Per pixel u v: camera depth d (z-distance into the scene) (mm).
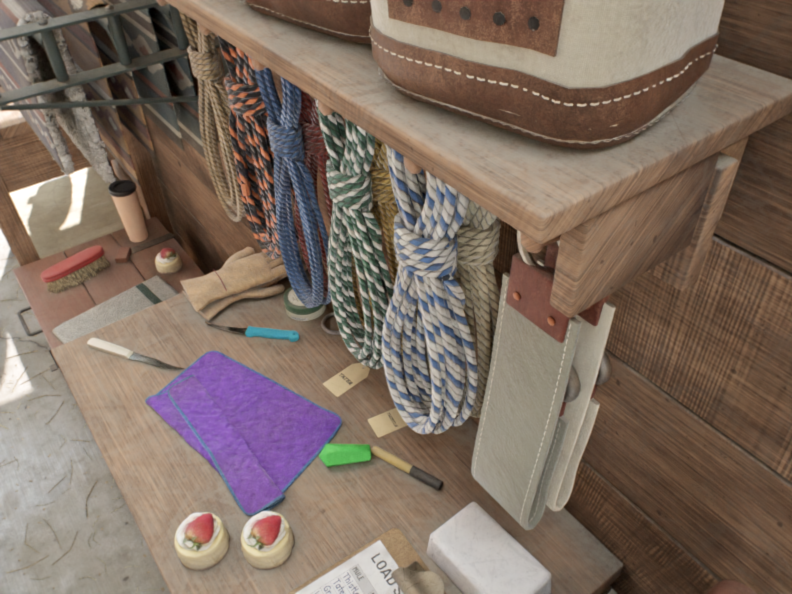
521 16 401
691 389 755
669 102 455
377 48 493
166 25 1476
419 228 701
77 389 1290
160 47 1577
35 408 2291
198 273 2137
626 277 514
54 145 1400
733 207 621
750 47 549
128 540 1918
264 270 1474
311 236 1002
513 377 701
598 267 478
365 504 1090
